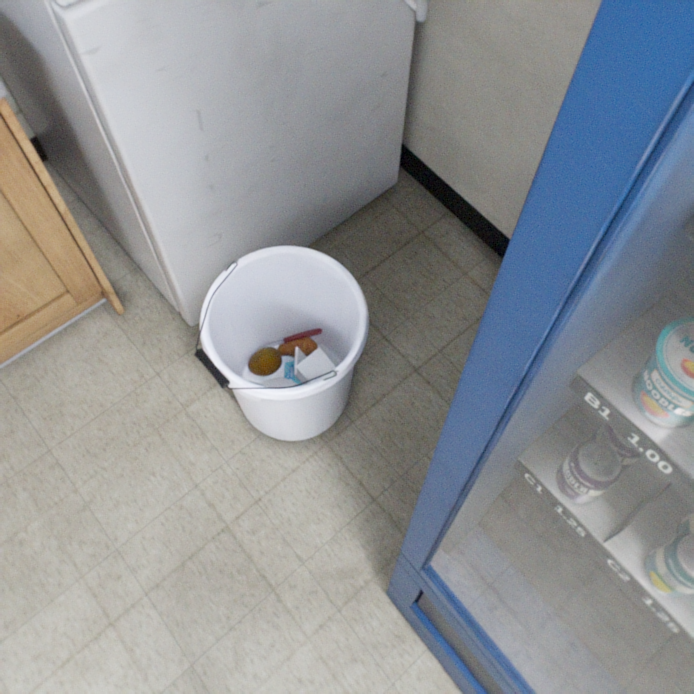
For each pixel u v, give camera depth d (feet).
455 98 6.361
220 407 6.542
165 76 4.443
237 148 5.356
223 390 6.614
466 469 2.527
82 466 6.319
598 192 1.210
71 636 5.747
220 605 5.823
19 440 6.427
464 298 7.028
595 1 4.712
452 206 7.390
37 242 5.602
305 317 6.483
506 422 2.073
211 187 5.471
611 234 1.267
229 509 6.144
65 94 4.911
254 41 4.734
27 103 6.401
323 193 6.623
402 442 6.391
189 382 6.651
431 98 6.637
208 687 5.584
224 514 6.127
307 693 5.561
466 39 5.829
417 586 4.480
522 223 1.423
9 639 5.748
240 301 5.948
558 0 4.927
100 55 4.048
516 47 5.455
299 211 6.561
